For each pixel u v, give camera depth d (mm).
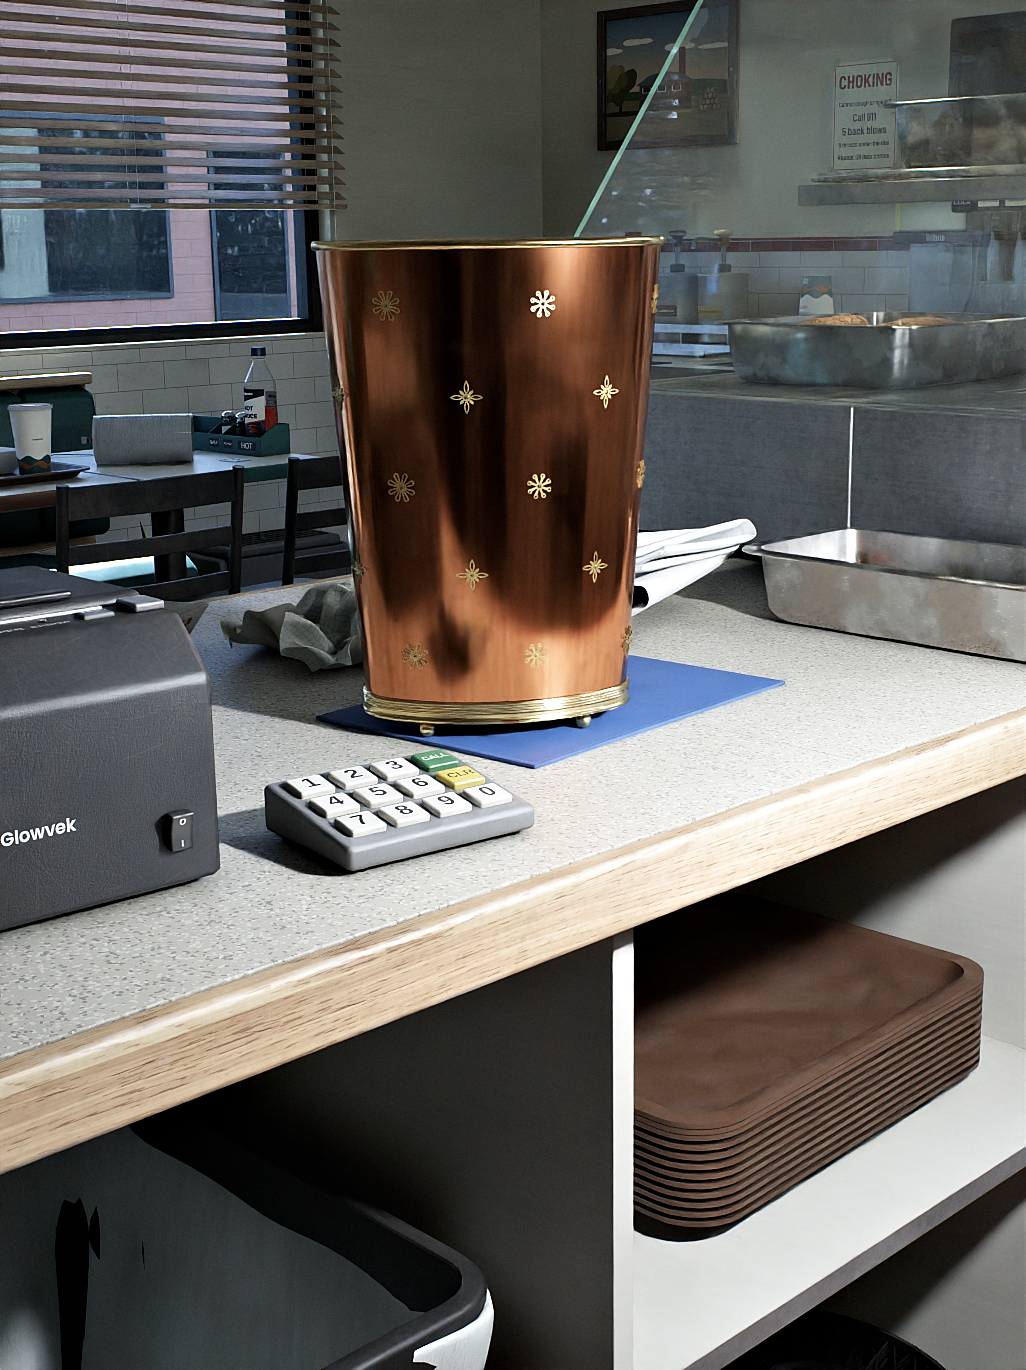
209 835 955
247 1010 825
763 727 1254
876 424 1711
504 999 1140
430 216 5744
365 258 1140
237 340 5313
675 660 1456
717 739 1225
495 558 1184
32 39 4666
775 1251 1312
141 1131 1383
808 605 1555
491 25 5793
